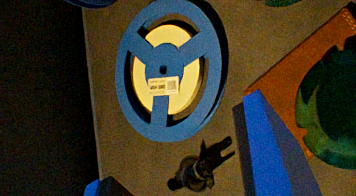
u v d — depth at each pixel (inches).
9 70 27.97
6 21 28.51
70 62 31.31
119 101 26.81
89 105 31.69
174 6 24.57
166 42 24.92
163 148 25.24
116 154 27.47
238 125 2.31
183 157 24.37
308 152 19.73
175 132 24.15
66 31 31.60
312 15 20.30
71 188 29.34
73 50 31.69
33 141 28.14
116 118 27.60
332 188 19.41
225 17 23.13
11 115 27.46
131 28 26.47
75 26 32.24
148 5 25.73
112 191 2.62
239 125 2.31
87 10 29.68
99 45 28.82
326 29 19.47
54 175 28.67
